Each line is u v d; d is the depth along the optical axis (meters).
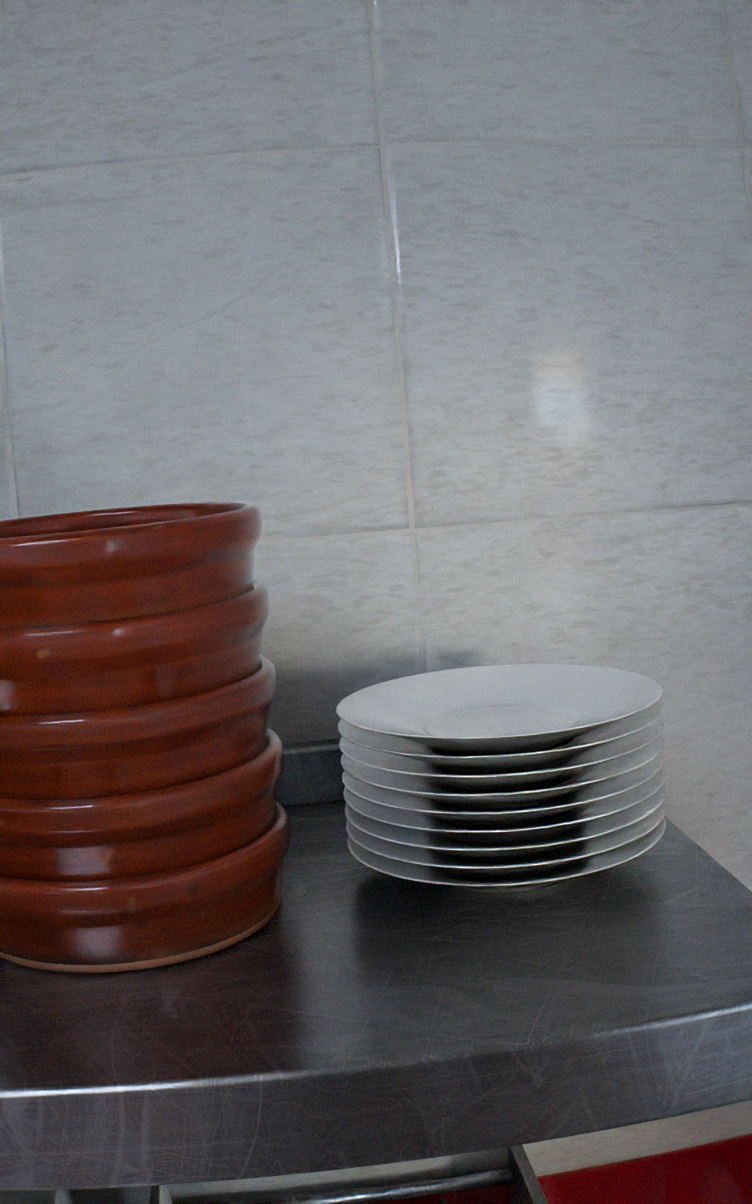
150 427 0.637
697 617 0.680
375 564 0.658
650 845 0.493
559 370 0.655
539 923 0.470
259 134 0.623
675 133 0.646
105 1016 0.414
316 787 0.650
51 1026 0.407
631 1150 0.721
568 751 0.468
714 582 0.679
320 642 0.660
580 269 0.649
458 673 0.585
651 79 0.640
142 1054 0.384
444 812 0.470
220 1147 0.369
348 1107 0.372
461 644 0.668
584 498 0.665
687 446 0.667
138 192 0.621
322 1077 0.369
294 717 0.664
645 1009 0.388
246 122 0.622
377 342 0.643
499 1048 0.375
